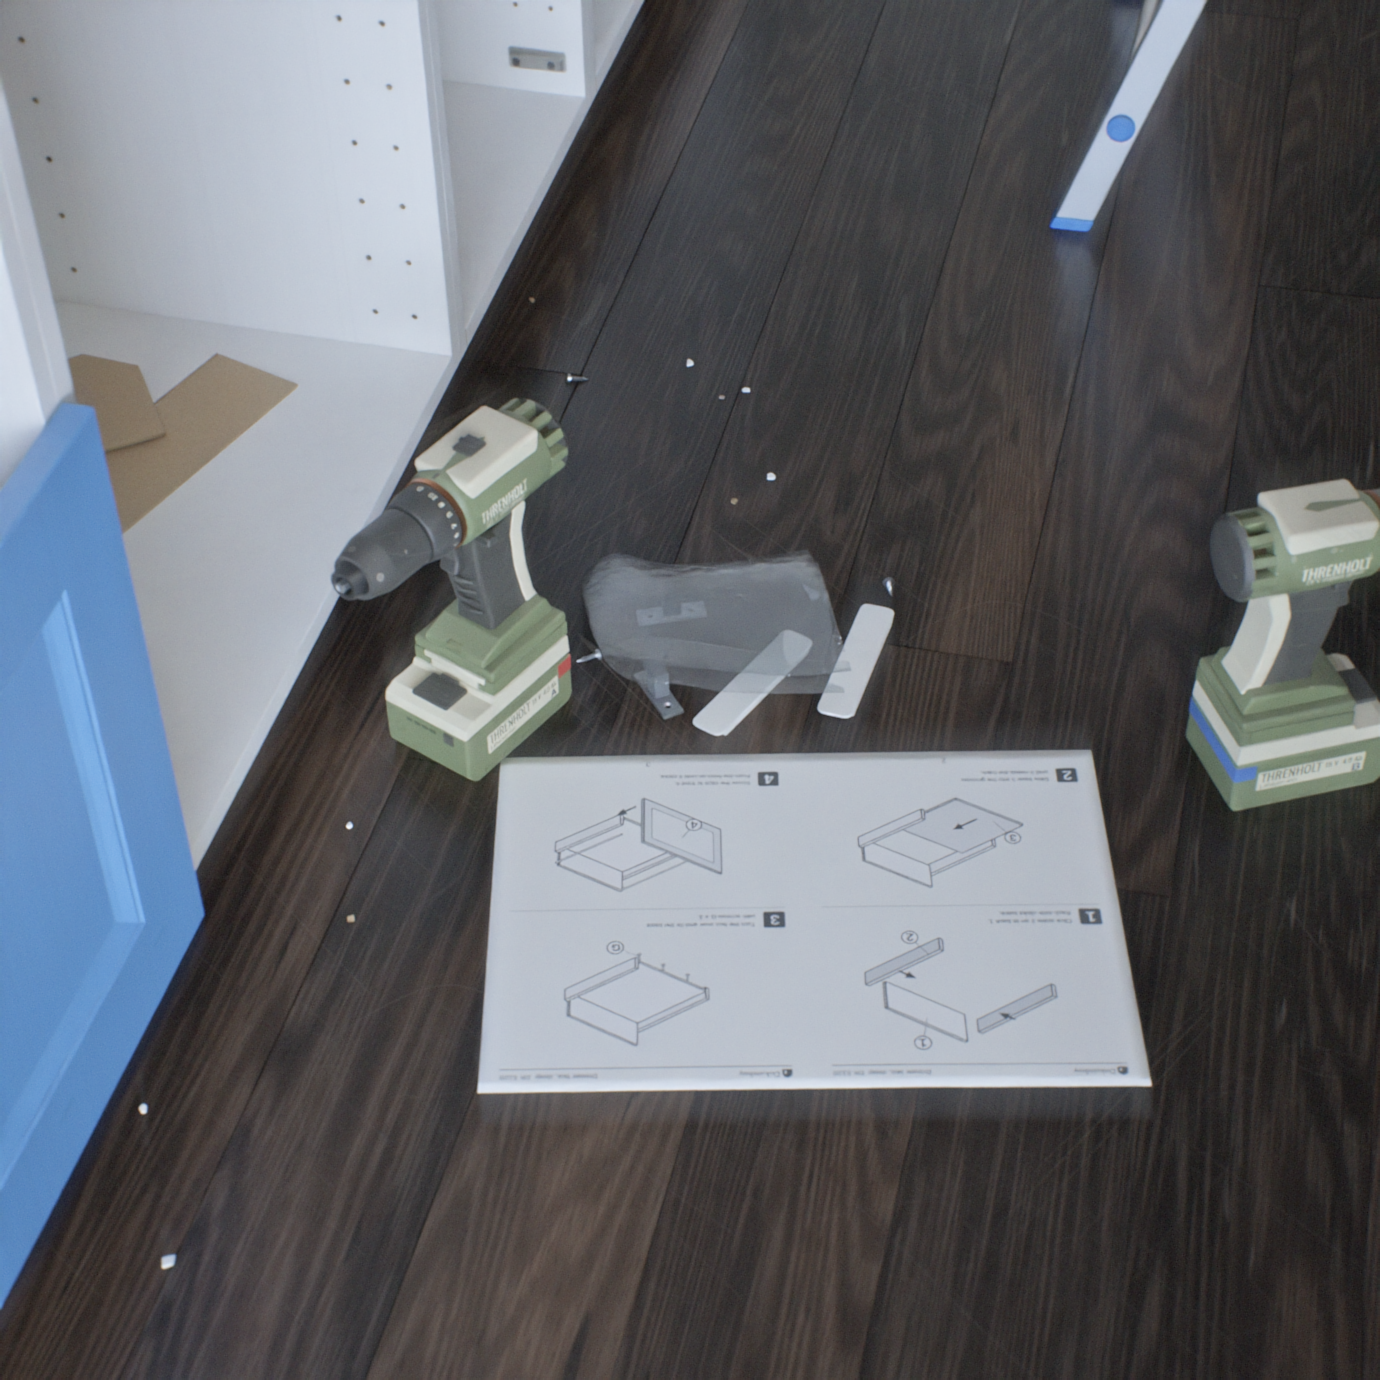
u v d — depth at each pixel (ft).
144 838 4.872
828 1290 4.894
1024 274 7.368
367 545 5.348
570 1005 5.410
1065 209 7.488
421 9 5.941
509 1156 5.131
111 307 6.753
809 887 5.644
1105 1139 5.140
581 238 7.544
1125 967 5.464
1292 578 5.365
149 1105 5.243
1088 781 5.871
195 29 6.102
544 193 7.223
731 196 7.696
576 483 6.702
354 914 5.610
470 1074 5.283
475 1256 4.963
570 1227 5.006
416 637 5.869
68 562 4.353
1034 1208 5.023
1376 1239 4.966
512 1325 4.851
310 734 6.026
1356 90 8.056
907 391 6.972
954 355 7.089
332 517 6.109
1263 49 8.253
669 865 5.699
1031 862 5.689
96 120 6.354
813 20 8.454
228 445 6.316
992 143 7.884
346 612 6.342
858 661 6.151
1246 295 7.269
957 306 7.259
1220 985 5.426
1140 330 7.157
